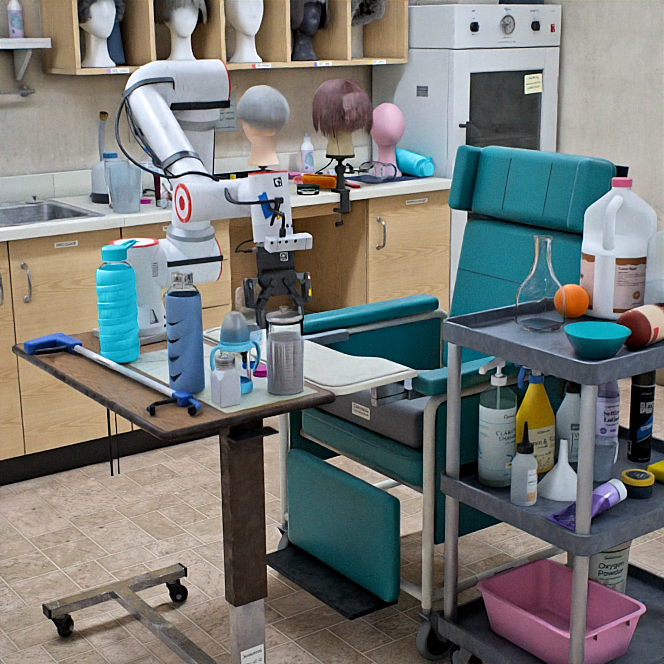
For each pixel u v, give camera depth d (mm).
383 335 3243
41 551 3358
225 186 2336
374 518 2731
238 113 4038
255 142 4076
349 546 2839
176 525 3523
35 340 2655
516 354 2276
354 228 4551
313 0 4502
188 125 2618
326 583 2867
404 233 4587
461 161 3169
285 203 2283
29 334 3751
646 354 2205
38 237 3702
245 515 2306
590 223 2586
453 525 2555
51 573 3222
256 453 2291
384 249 4544
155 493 3767
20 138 4187
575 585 2260
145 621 2775
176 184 2354
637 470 2505
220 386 2234
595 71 4849
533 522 2313
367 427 2850
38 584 3159
